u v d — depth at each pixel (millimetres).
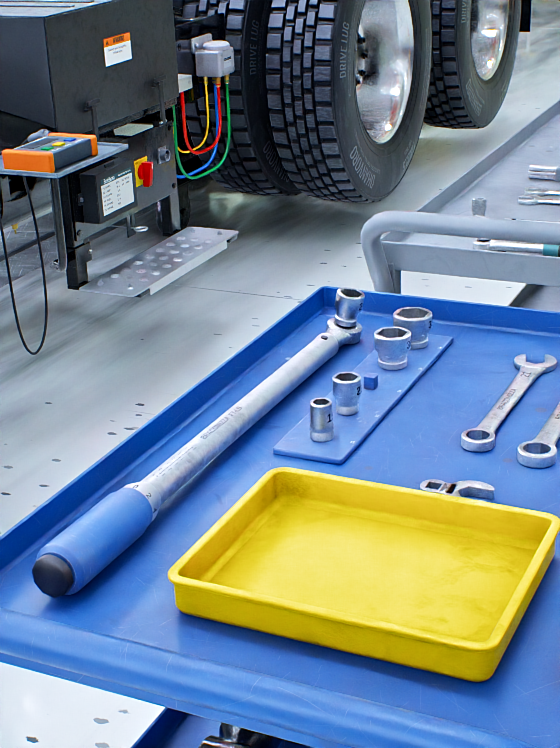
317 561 1073
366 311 1632
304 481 1158
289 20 4292
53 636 824
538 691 908
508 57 6094
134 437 1260
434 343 1512
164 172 3688
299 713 750
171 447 1298
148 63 3522
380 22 4899
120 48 3386
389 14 4865
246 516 1116
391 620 988
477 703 898
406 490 1118
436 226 1674
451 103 5610
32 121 3213
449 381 1422
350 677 932
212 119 4520
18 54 3147
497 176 2242
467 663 912
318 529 1122
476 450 1256
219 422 1270
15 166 2889
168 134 3681
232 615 991
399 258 1814
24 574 1083
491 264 1757
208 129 4185
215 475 1236
